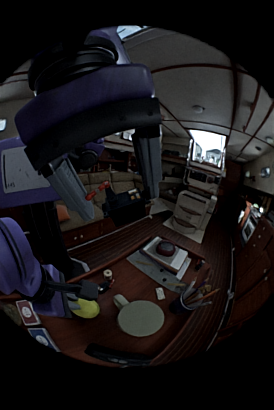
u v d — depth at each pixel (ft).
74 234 3.718
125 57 0.198
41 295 0.181
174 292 0.859
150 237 1.766
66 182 0.262
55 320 0.301
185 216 6.309
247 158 4.744
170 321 0.491
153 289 0.921
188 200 6.552
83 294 0.255
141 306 0.483
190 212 6.071
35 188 0.882
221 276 2.681
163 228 6.349
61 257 2.003
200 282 0.934
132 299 0.786
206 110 2.514
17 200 0.746
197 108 2.540
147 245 1.526
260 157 2.886
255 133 1.631
